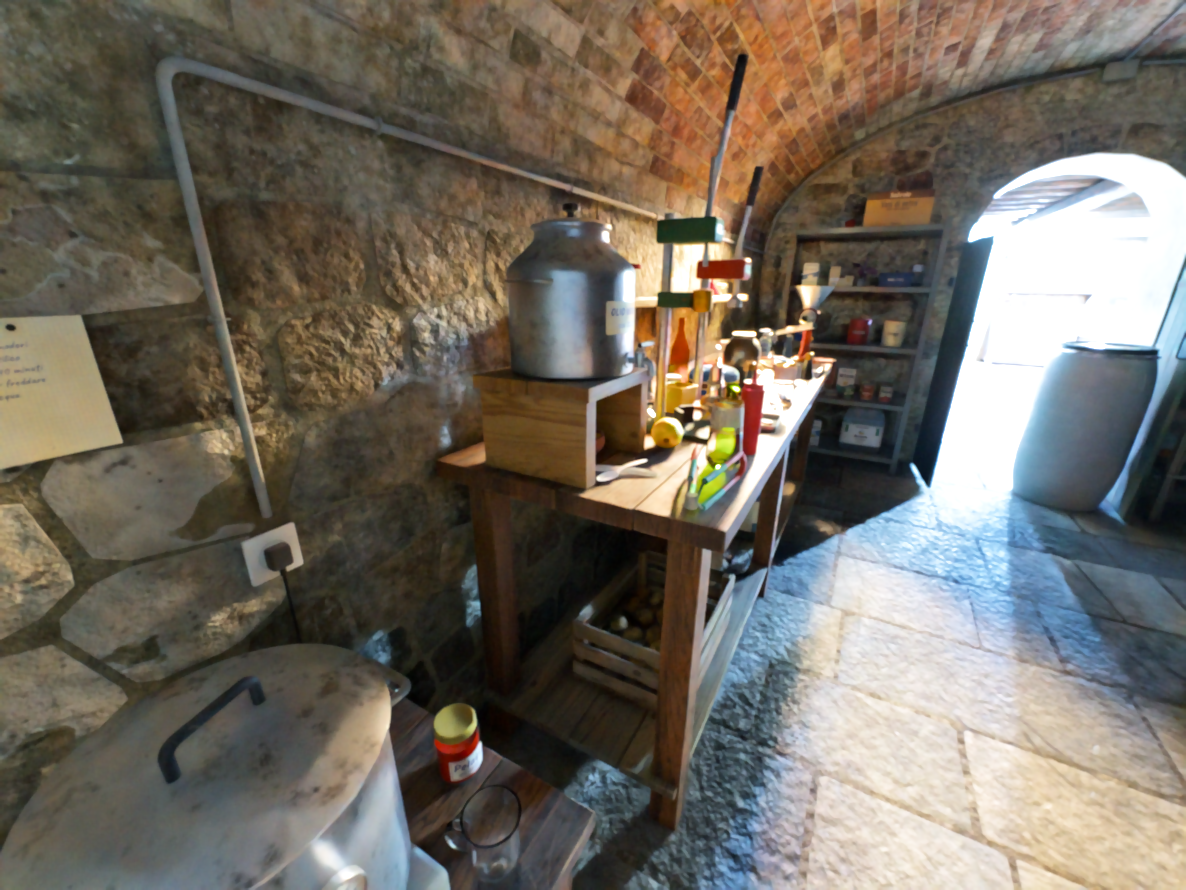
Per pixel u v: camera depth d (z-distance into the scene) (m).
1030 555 2.315
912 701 1.485
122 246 0.576
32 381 0.527
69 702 0.604
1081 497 2.741
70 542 0.584
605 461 1.074
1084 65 2.548
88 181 0.541
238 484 0.738
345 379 0.862
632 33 1.266
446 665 1.244
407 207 0.917
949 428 4.478
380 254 0.880
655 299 1.610
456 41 0.916
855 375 3.580
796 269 3.561
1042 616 1.878
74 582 0.593
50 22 0.495
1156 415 2.528
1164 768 1.265
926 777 1.250
